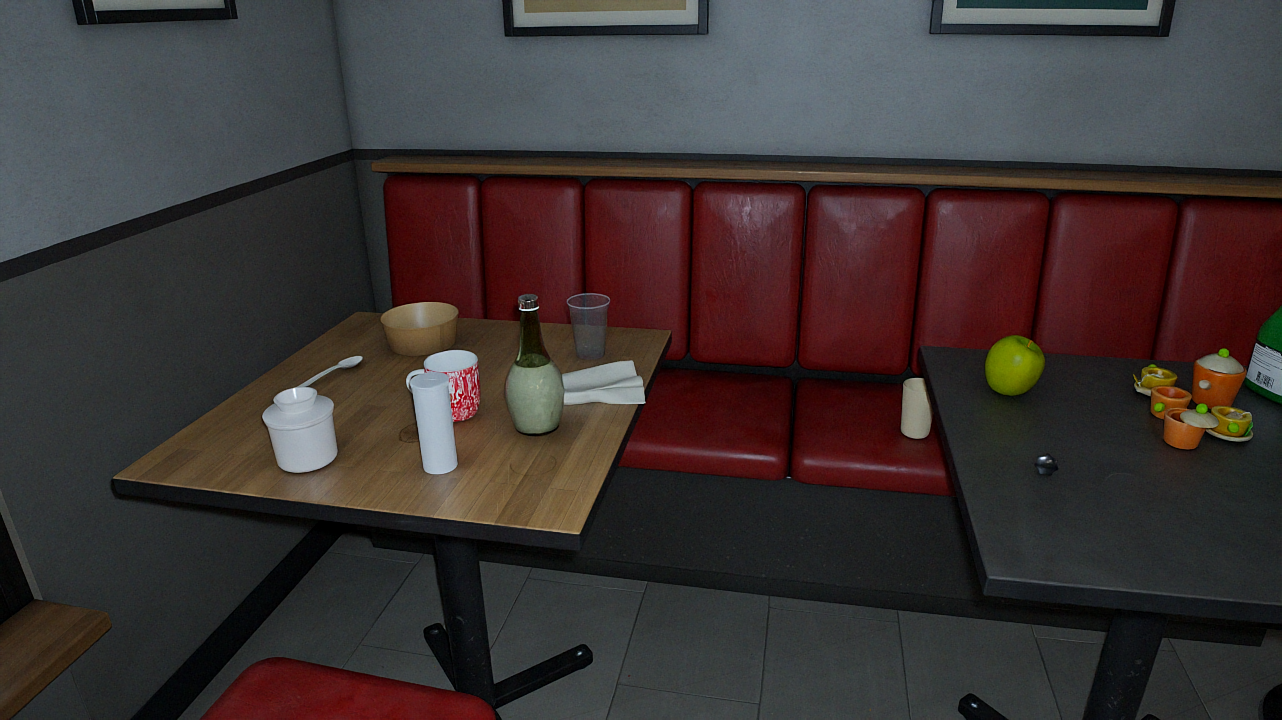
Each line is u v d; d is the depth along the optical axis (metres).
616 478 1.883
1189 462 1.128
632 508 1.906
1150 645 1.257
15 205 1.240
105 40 1.382
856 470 1.718
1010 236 1.830
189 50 1.580
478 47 2.020
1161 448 1.166
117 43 1.408
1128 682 1.291
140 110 1.472
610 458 1.171
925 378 1.448
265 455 1.191
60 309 1.335
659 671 1.777
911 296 1.927
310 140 2.002
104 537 1.454
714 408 1.928
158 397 1.566
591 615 1.946
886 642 1.843
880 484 1.718
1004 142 1.859
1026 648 1.812
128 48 1.433
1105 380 1.383
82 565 1.408
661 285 2.033
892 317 1.942
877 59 1.846
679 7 1.878
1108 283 1.813
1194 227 1.753
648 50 1.941
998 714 1.596
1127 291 1.811
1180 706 1.641
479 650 1.575
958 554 1.780
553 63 1.998
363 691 1.135
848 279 1.930
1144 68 1.740
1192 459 1.135
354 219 2.228
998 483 1.090
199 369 1.674
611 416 1.291
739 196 1.937
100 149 1.392
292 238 1.959
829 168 1.884
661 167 1.926
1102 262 1.803
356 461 1.172
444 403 1.105
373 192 2.232
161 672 1.609
